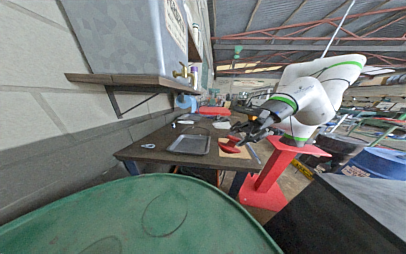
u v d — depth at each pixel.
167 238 0.195
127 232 0.201
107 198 0.263
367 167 0.852
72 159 0.312
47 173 0.267
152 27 0.244
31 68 0.224
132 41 0.262
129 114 0.500
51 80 0.253
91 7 0.236
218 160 0.422
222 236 0.201
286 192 1.077
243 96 9.638
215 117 1.031
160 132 0.702
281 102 0.298
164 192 0.286
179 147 0.506
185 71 0.344
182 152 0.429
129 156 0.421
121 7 0.231
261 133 0.295
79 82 0.304
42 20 0.231
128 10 0.232
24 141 0.227
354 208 0.224
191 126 0.874
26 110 0.225
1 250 0.171
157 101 0.725
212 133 0.730
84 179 0.350
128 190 0.287
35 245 0.178
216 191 0.290
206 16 2.056
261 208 0.905
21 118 0.220
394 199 0.238
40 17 0.229
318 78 0.457
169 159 0.413
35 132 0.240
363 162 0.878
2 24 0.189
